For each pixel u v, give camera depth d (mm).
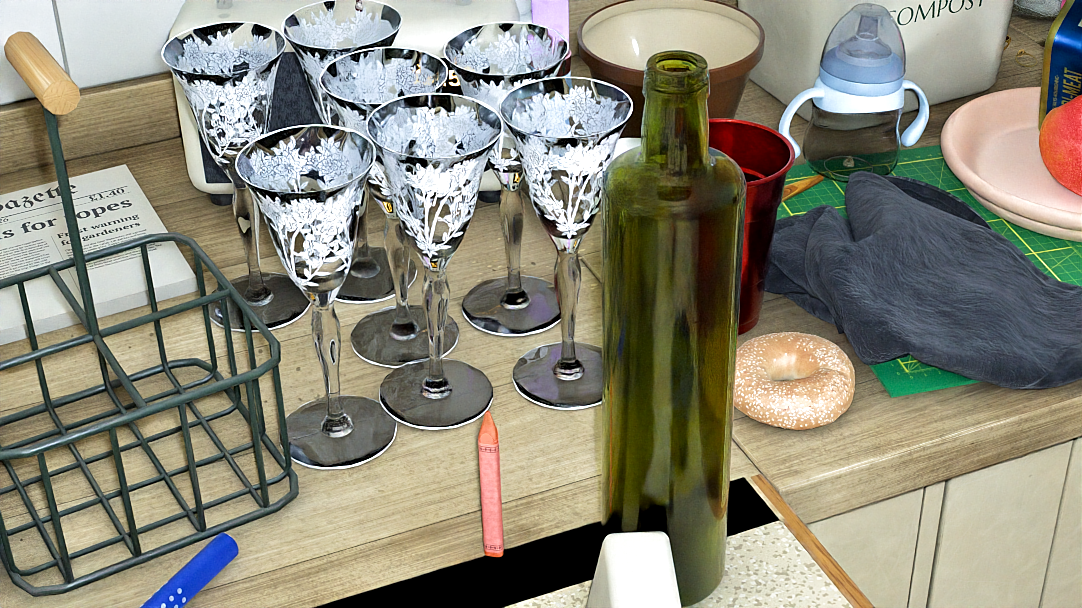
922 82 1385
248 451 1044
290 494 995
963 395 1075
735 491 1002
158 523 981
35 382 1110
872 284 1091
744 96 1434
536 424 1060
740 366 1063
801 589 931
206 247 1247
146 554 954
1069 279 1179
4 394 1099
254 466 1031
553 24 1250
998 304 1103
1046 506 1178
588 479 1014
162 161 1360
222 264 1227
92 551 965
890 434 1044
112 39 1336
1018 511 1168
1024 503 1166
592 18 1363
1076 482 1178
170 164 1356
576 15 1485
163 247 1226
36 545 975
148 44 1351
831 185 1297
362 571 951
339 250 959
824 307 1141
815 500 1020
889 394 1076
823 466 1019
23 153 1345
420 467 1027
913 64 1369
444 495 1005
